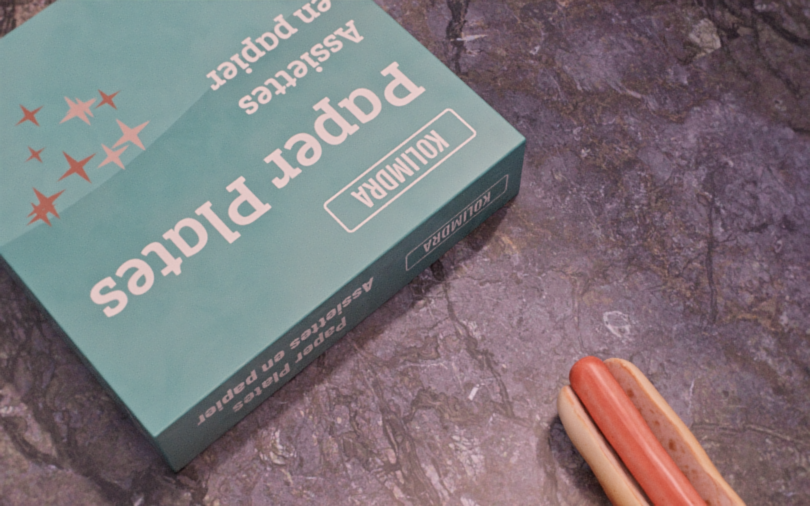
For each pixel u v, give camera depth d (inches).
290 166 24.82
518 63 28.43
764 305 25.78
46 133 25.23
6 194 24.63
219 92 25.60
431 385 25.12
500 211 26.80
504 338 25.54
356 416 24.86
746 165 27.22
